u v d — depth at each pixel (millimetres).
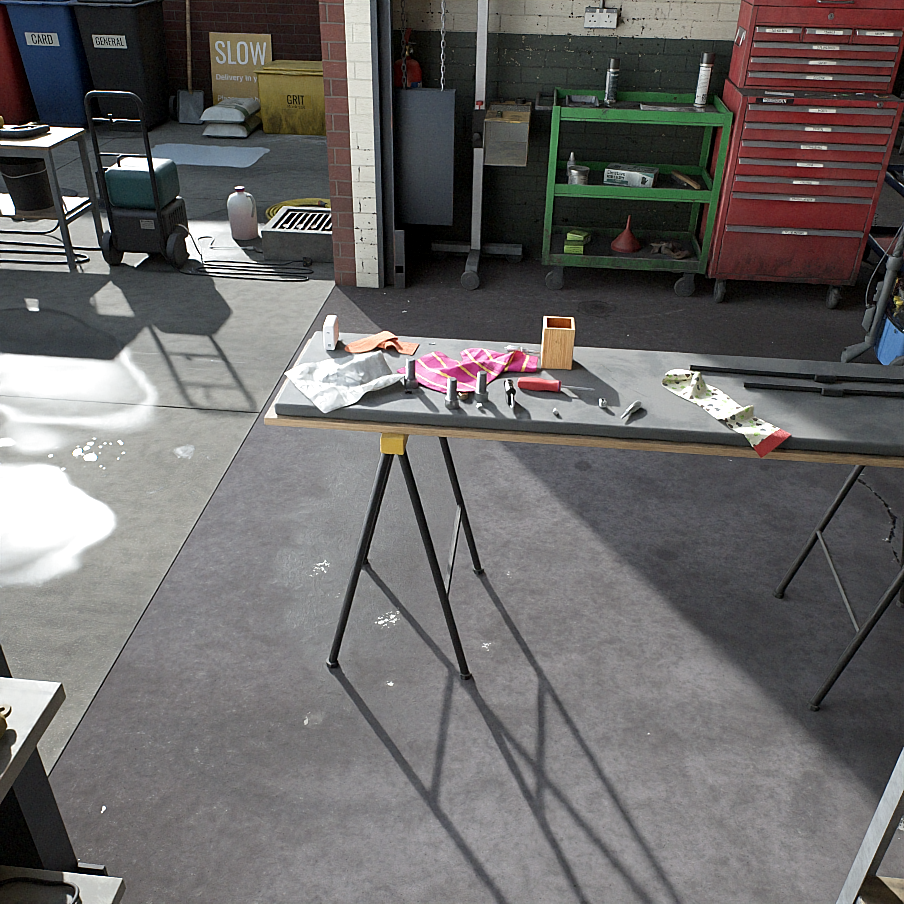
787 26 3917
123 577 2521
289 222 4804
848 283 4162
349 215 4231
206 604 2432
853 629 2392
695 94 4183
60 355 3713
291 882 1753
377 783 1951
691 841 1844
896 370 2060
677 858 1811
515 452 3125
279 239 4658
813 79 3858
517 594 2489
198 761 1993
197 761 1993
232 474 2977
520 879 1766
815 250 4096
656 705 2154
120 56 6816
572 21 4158
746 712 2140
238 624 2368
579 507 2850
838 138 3830
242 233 4950
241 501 2846
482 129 4248
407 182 4229
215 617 2389
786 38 3784
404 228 4773
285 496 2873
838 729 2101
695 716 2127
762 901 1736
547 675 2231
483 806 1907
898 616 2439
